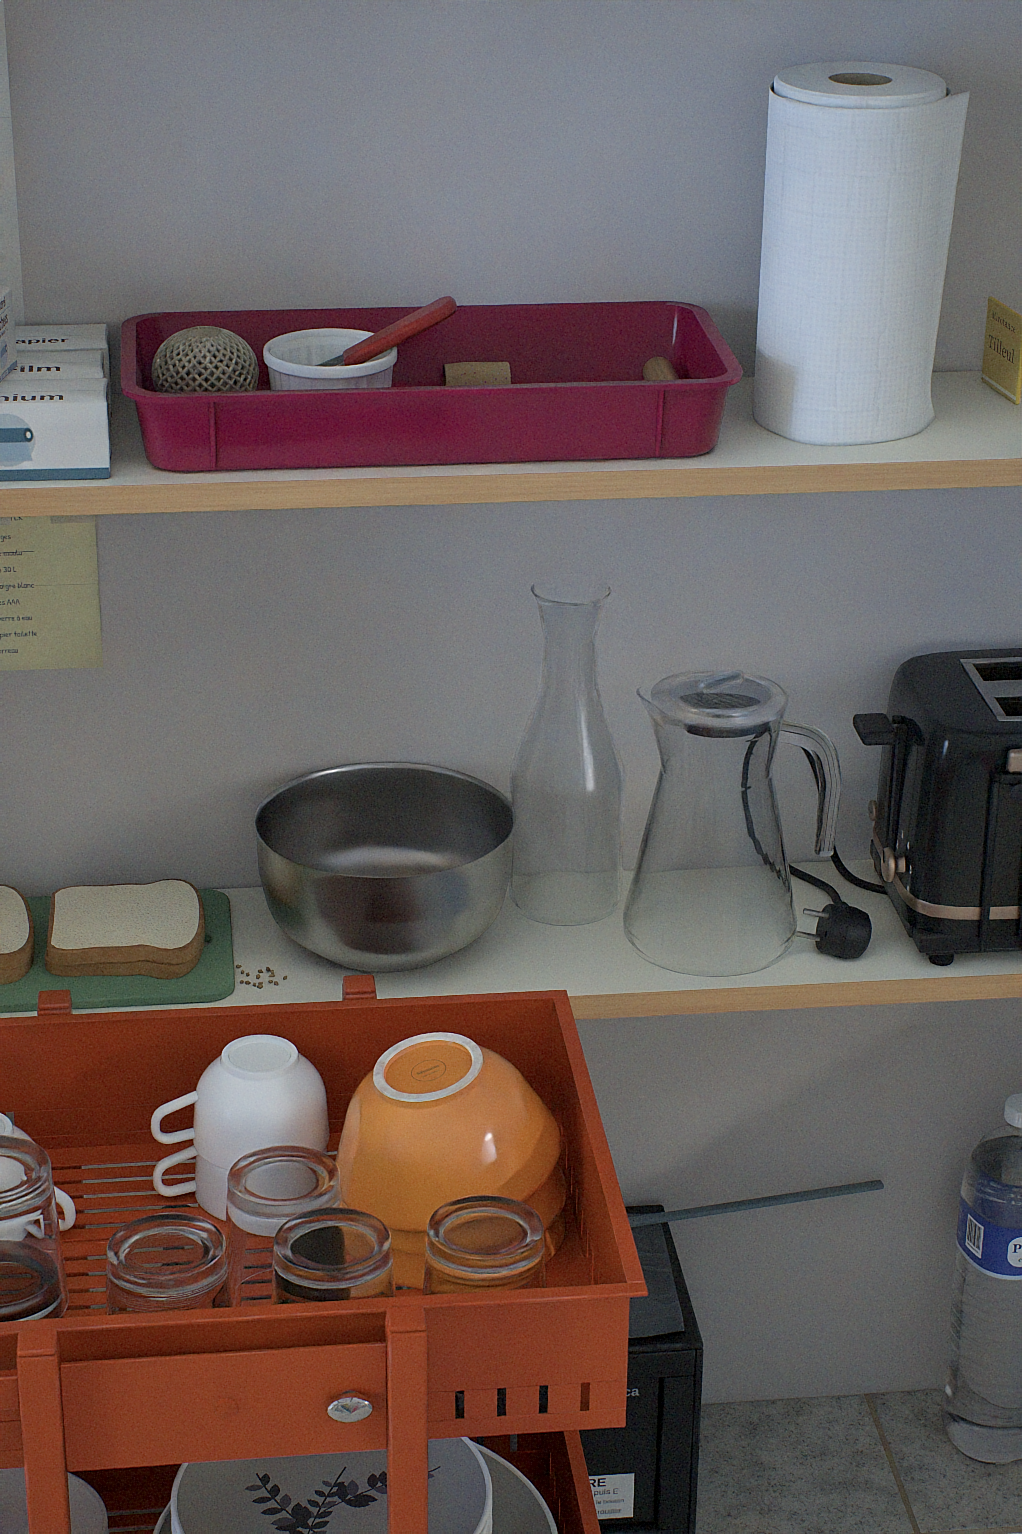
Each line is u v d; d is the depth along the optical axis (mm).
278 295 2028
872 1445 2434
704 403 1909
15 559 2086
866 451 1949
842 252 1902
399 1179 1779
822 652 2195
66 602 2104
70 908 2118
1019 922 2101
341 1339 1639
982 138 2041
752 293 2068
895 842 2138
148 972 2076
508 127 1997
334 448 1895
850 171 1880
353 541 2112
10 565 2087
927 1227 2432
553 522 2124
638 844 2246
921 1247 2440
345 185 2001
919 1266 2448
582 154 2011
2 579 2091
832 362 1934
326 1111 1871
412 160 1999
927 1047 2356
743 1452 2424
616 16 1974
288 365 1937
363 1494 1894
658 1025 2317
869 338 1929
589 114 2000
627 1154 2366
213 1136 1845
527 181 2015
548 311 2045
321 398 1867
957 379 2092
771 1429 2451
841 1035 2342
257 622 2130
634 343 2060
